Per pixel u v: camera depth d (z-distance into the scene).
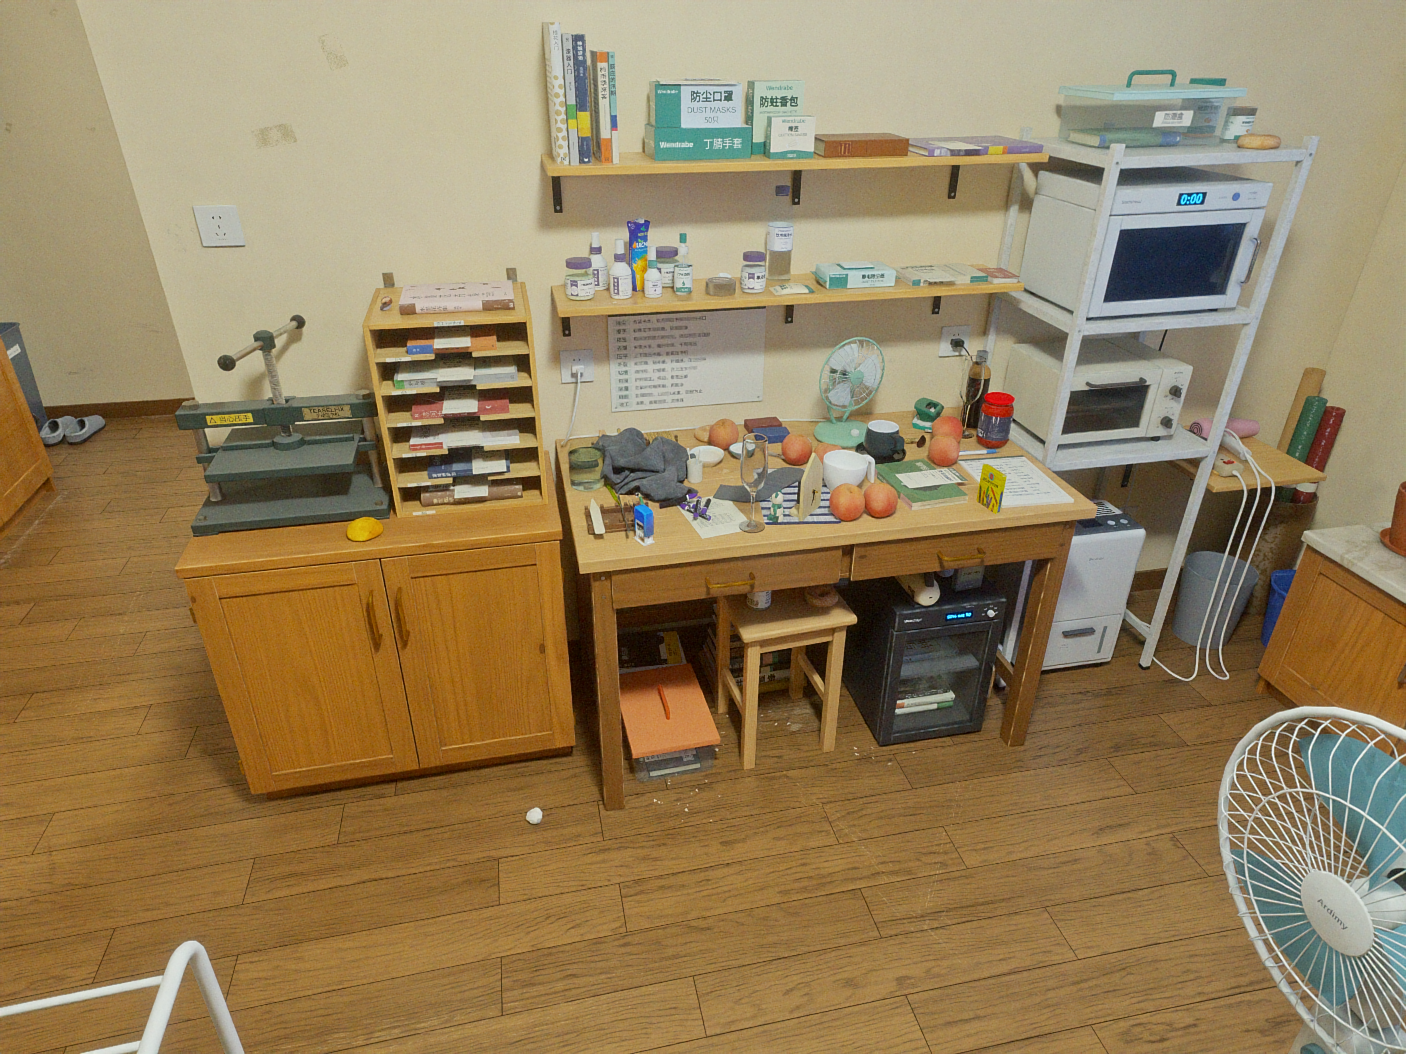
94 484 3.802
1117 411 2.471
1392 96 2.462
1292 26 2.311
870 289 2.190
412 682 2.142
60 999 0.846
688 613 2.704
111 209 4.023
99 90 3.816
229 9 1.824
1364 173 2.554
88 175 3.947
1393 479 2.675
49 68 3.749
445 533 2.011
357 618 2.035
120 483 3.811
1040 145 2.089
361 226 2.059
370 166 2.006
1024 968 1.880
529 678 2.218
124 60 1.828
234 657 2.009
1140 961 1.899
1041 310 2.257
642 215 2.180
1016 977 1.863
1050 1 2.153
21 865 2.105
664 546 1.907
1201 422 2.691
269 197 1.993
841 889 2.043
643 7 1.974
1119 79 2.277
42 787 2.314
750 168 1.968
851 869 2.091
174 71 1.853
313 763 2.199
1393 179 2.583
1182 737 2.491
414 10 1.888
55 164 3.905
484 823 2.205
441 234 2.103
